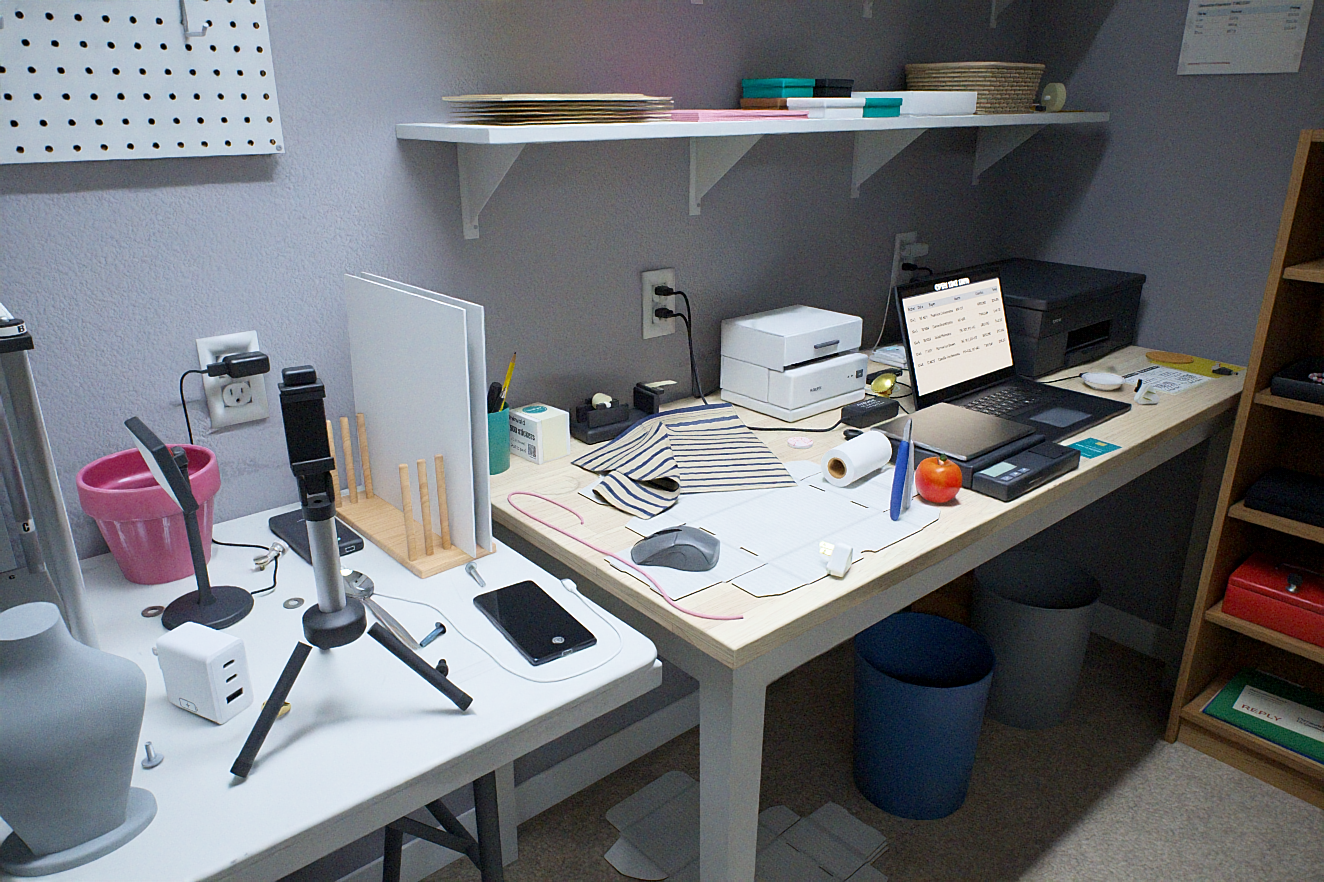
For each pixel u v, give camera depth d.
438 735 0.789
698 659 1.024
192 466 1.101
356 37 1.153
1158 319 2.017
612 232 1.487
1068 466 1.330
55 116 0.957
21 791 0.630
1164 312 2.004
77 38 0.952
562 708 0.836
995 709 1.963
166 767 0.752
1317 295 1.732
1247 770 1.813
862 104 1.455
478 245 1.338
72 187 1.002
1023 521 1.341
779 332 1.520
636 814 1.706
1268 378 1.672
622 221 1.494
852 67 1.750
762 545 1.116
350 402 1.274
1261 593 1.730
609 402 1.462
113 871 0.651
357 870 1.487
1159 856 1.620
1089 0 1.978
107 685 0.652
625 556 1.090
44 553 1.007
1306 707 1.844
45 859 0.650
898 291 1.540
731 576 1.044
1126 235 2.029
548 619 0.949
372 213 1.224
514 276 1.390
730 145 1.487
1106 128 2.010
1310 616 1.678
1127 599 2.216
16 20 0.916
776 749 1.888
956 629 1.782
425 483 1.044
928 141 1.962
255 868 0.679
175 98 1.023
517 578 1.047
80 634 0.749
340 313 1.232
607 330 1.533
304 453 0.743
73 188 1.003
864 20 1.737
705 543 1.062
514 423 1.391
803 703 2.031
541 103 1.129
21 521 1.017
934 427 1.388
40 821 0.643
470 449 1.025
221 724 0.804
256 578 1.049
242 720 0.809
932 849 1.636
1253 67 1.774
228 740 0.784
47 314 1.018
